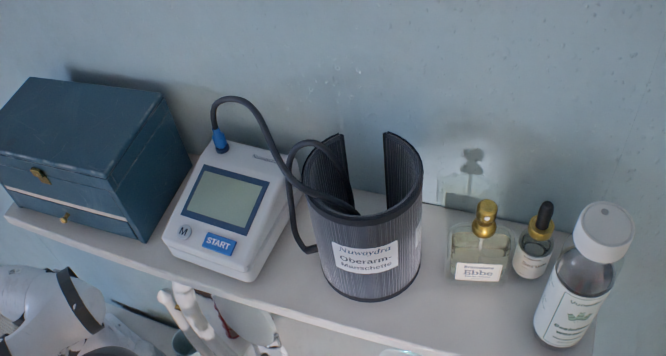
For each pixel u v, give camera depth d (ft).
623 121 1.444
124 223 1.892
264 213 1.800
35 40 2.042
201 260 1.827
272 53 1.695
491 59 1.449
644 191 1.604
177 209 1.865
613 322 2.198
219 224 1.808
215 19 1.661
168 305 3.027
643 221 1.700
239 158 1.917
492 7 1.330
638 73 1.316
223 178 1.879
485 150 1.709
